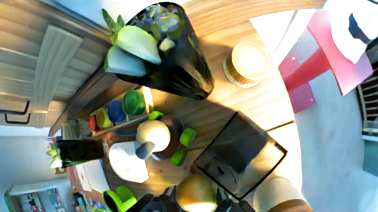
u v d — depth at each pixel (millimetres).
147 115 232
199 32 162
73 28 95
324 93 662
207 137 204
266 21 197
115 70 53
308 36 726
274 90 167
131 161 236
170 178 223
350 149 425
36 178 473
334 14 152
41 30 62
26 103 147
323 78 668
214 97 206
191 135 187
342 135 516
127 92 244
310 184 618
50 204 468
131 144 238
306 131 731
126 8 128
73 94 248
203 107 212
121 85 303
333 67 193
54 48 95
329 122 618
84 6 92
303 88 762
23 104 149
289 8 106
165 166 230
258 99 177
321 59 300
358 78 128
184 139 187
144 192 247
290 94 816
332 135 585
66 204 646
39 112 225
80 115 416
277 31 232
